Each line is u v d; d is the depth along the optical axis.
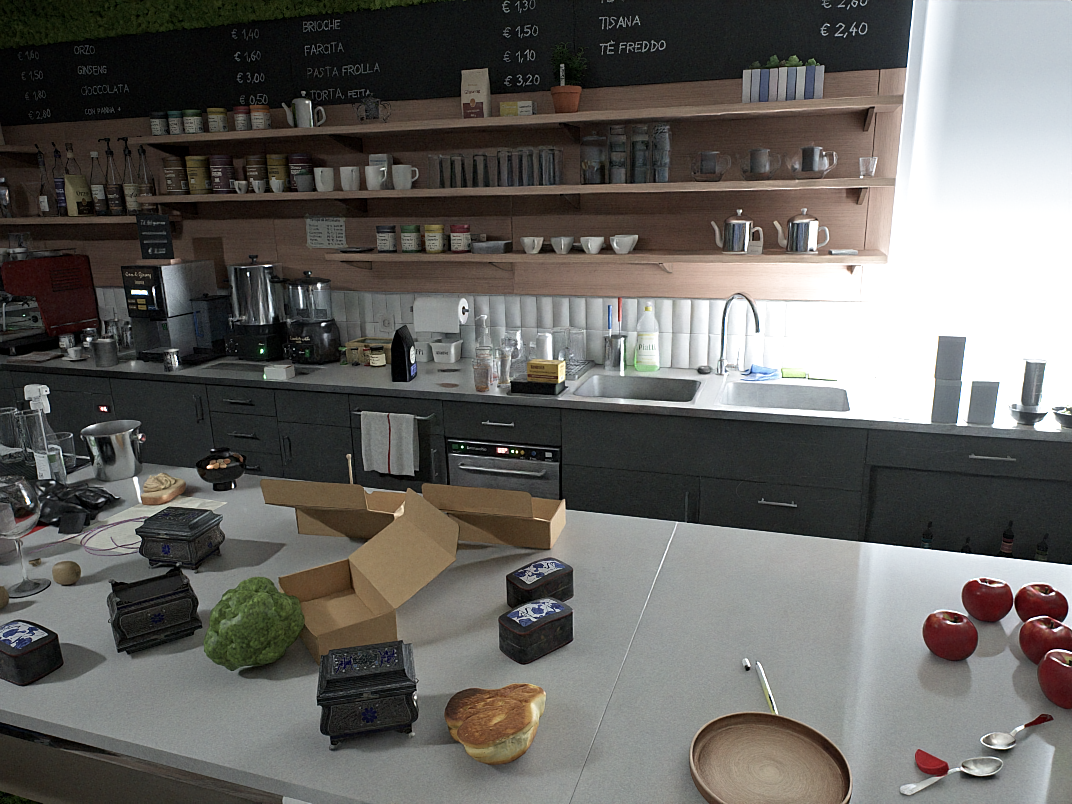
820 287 3.001
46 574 1.567
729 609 1.380
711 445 2.698
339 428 3.177
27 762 1.396
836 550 1.596
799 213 2.956
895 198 2.810
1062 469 2.367
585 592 1.450
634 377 3.141
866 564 1.534
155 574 1.557
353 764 1.022
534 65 3.122
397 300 3.609
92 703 1.159
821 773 0.979
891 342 2.644
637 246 3.183
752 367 3.058
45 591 1.498
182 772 1.072
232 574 1.550
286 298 3.800
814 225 2.778
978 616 1.316
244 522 1.799
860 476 2.564
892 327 2.644
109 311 4.167
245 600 1.204
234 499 1.939
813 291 3.012
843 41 2.760
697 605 1.396
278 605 1.219
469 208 3.371
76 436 3.667
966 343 2.482
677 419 2.712
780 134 2.907
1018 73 2.256
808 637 1.289
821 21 2.766
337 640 1.234
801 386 2.941
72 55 3.812
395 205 3.478
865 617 1.345
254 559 1.612
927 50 2.312
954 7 2.264
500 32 3.131
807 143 2.886
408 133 3.266
